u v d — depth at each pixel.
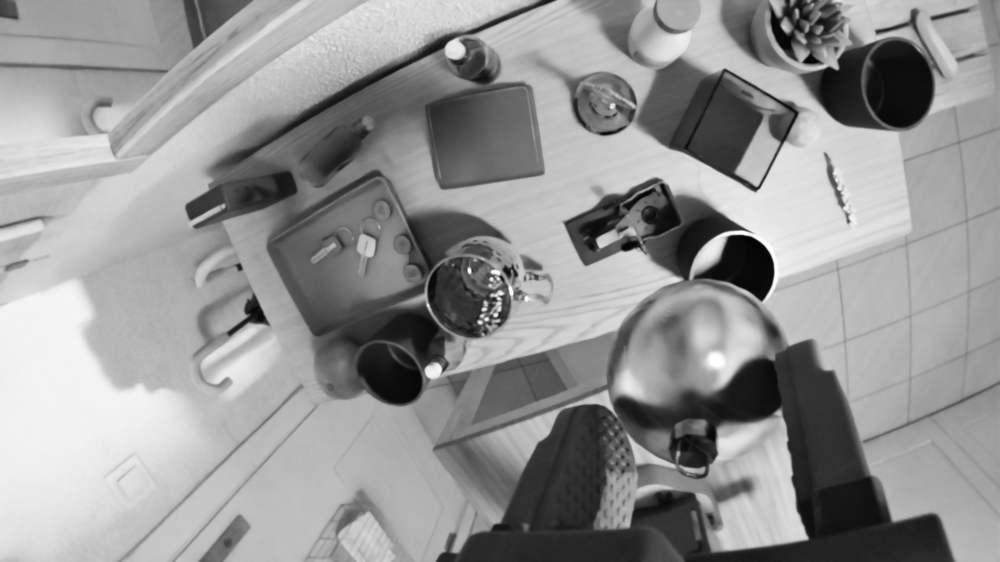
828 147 0.383
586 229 0.440
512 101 0.402
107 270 0.711
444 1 0.331
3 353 0.465
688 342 0.106
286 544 0.914
